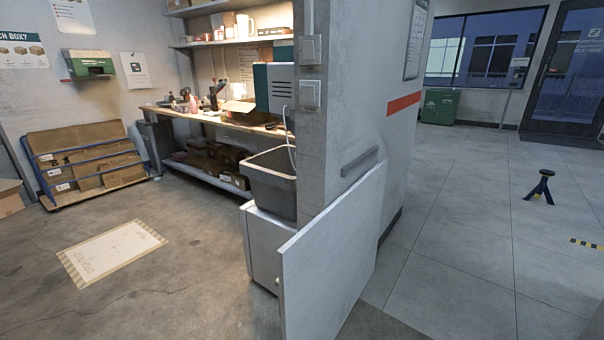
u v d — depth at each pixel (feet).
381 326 4.371
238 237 6.639
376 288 5.101
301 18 2.627
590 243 6.297
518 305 4.728
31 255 6.116
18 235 6.841
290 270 2.366
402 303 4.781
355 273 4.202
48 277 5.475
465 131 16.368
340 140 3.211
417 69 5.394
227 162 9.510
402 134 5.615
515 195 8.557
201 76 10.461
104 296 5.005
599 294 4.943
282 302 2.432
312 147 3.075
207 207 8.044
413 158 11.917
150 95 10.565
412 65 5.028
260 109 3.564
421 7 4.667
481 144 13.792
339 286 3.658
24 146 7.896
